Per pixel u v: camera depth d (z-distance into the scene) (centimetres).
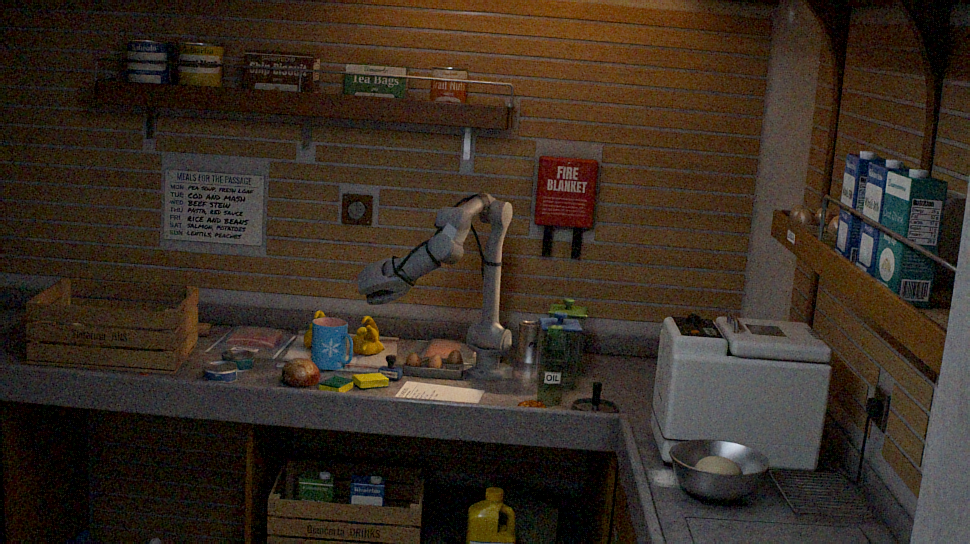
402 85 328.4
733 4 333.9
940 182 170.6
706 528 233.0
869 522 240.6
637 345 354.6
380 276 296.5
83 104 345.1
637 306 353.1
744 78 337.8
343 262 353.3
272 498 305.5
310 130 345.3
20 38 341.4
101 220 352.4
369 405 291.7
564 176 341.4
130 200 350.8
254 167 348.1
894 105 257.4
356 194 348.3
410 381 315.4
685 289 351.9
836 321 292.0
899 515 232.3
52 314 301.6
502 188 346.8
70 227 353.1
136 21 339.5
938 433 88.5
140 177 349.3
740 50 336.2
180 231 352.2
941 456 87.4
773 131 340.9
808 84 332.0
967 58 215.4
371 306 355.9
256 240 352.1
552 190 342.4
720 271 350.5
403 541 307.7
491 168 345.7
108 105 345.3
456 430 292.4
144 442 367.0
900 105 253.3
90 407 294.2
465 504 353.1
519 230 349.3
